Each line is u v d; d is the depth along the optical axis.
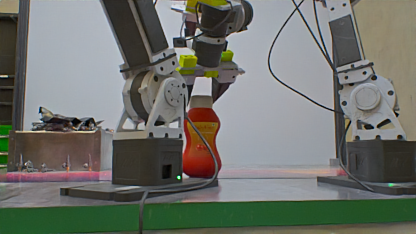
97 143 0.932
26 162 0.957
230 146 1.352
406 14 2.382
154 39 0.484
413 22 2.318
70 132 0.964
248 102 1.381
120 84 1.309
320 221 0.407
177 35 1.362
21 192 0.485
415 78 2.297
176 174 0.497
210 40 0.660
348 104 0.572
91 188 0.439
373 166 0.527
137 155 0.465
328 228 0.418
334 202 0.412
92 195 0.415
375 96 0.543
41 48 1.277
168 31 1.358
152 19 0.484
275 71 1.412
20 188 0.536
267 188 0.525
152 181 0.456
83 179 0.686
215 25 0.634
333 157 1.415
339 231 0.420
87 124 1.037
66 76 1.281
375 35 2.711
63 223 0.363
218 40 0.663
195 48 0.673
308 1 1.465
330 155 1.413
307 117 1.414
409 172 0.528
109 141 1.012
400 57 2.438
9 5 3.174
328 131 1.422
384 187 0.466
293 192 0.480
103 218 0.369
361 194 0.464
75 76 1.286
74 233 0.365
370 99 0.546
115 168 0.486
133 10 0.468
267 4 1.435
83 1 1.317
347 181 0.552
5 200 0.406
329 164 1.409
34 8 1.287
